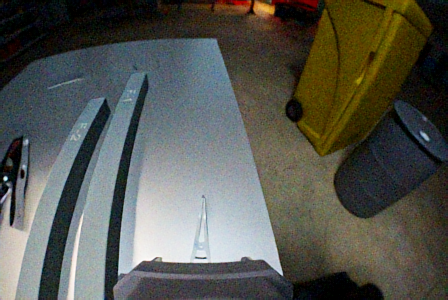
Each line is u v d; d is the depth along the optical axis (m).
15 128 0.307
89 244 0.164
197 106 0.397
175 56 0.568
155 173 0.281
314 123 1.420
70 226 0.204
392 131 0.717
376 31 0.690
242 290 0.079
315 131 1.431
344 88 1.046
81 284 0.133
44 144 0.289
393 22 0.577
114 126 0.285
